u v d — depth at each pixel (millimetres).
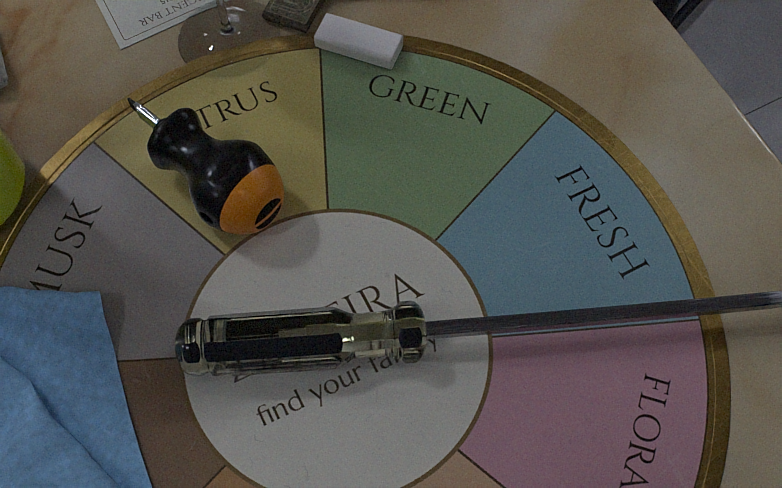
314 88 461
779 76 1588
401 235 422
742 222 424
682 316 388
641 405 383
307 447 377
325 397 387
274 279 413
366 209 428
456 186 434
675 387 387
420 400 386
